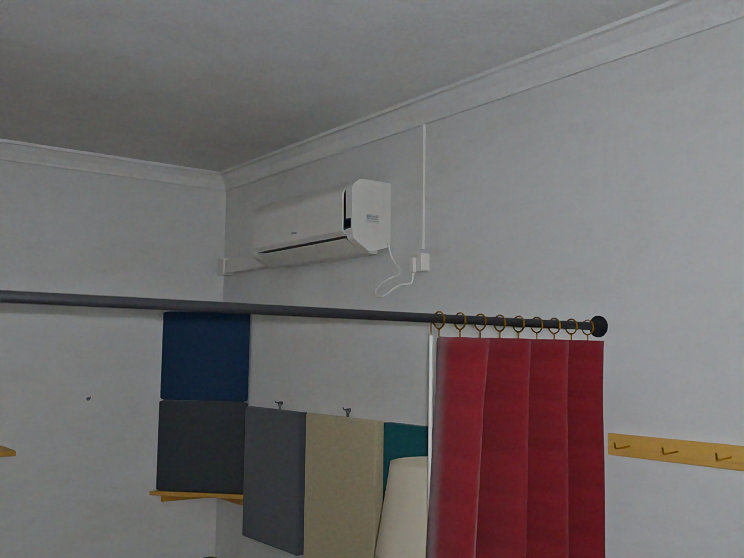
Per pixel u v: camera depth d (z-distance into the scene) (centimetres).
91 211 407.7
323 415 349.8
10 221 385.6
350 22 242.1
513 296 274.0
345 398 347.1
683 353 222.4
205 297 439.2
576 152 256.7
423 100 309.4
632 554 230.8
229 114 336.0
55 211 397.7
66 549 389.6
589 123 253.4
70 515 391.8
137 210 421.2
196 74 288.7
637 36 237.9
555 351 218.2
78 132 366.4
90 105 326.3
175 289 429.9
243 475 408.9
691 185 223.9
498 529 209.2
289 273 390.8
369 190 325.2
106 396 405.5
